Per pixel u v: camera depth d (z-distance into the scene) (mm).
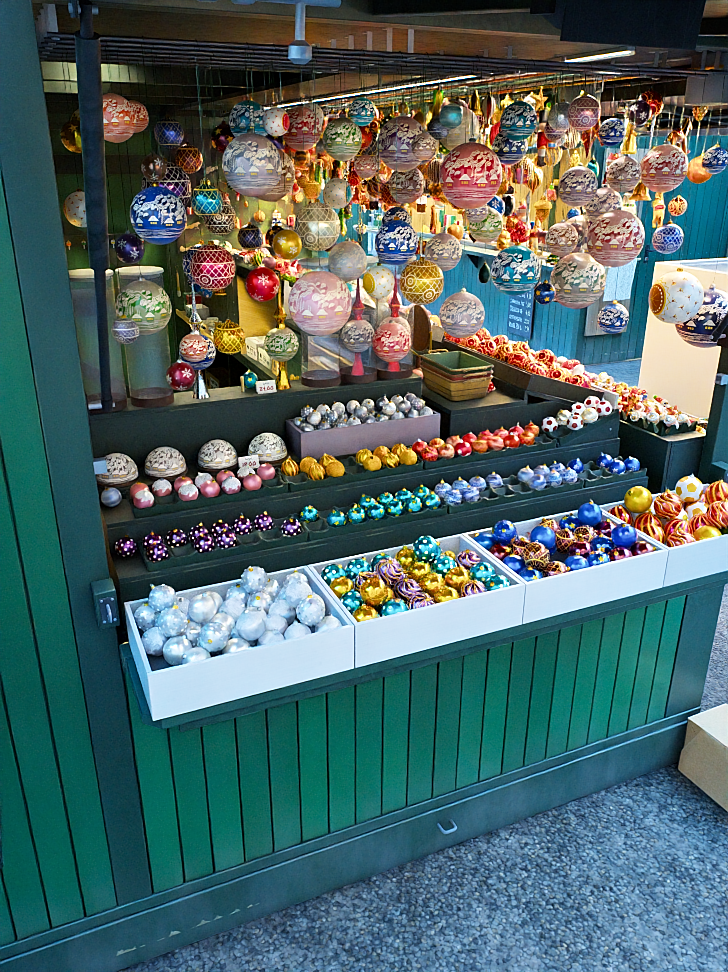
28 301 1342
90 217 1175
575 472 2080
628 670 2358
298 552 1791
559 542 1883
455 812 2240
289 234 1593
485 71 1804
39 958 1823
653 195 7150
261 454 1987
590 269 1962
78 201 1598
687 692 2512
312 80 2681
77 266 4543
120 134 1400
